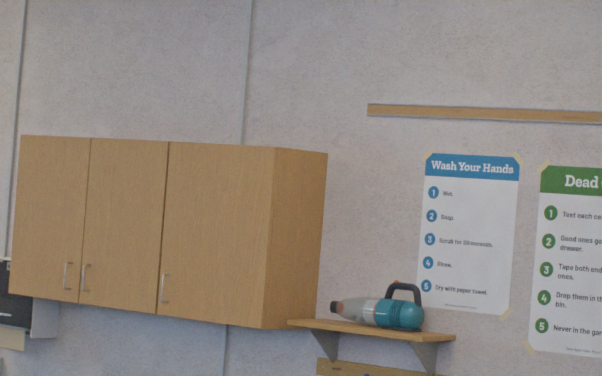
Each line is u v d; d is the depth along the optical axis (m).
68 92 6.290
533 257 5.035
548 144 5.026
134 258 5.615
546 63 5.045
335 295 5.478
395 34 5.392
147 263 5.578
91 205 5.753
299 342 5.557
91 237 5.744
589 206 4.926
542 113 5.036
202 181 5.450
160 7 6.027
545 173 5.024
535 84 5.065
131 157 5.650
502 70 5.139
